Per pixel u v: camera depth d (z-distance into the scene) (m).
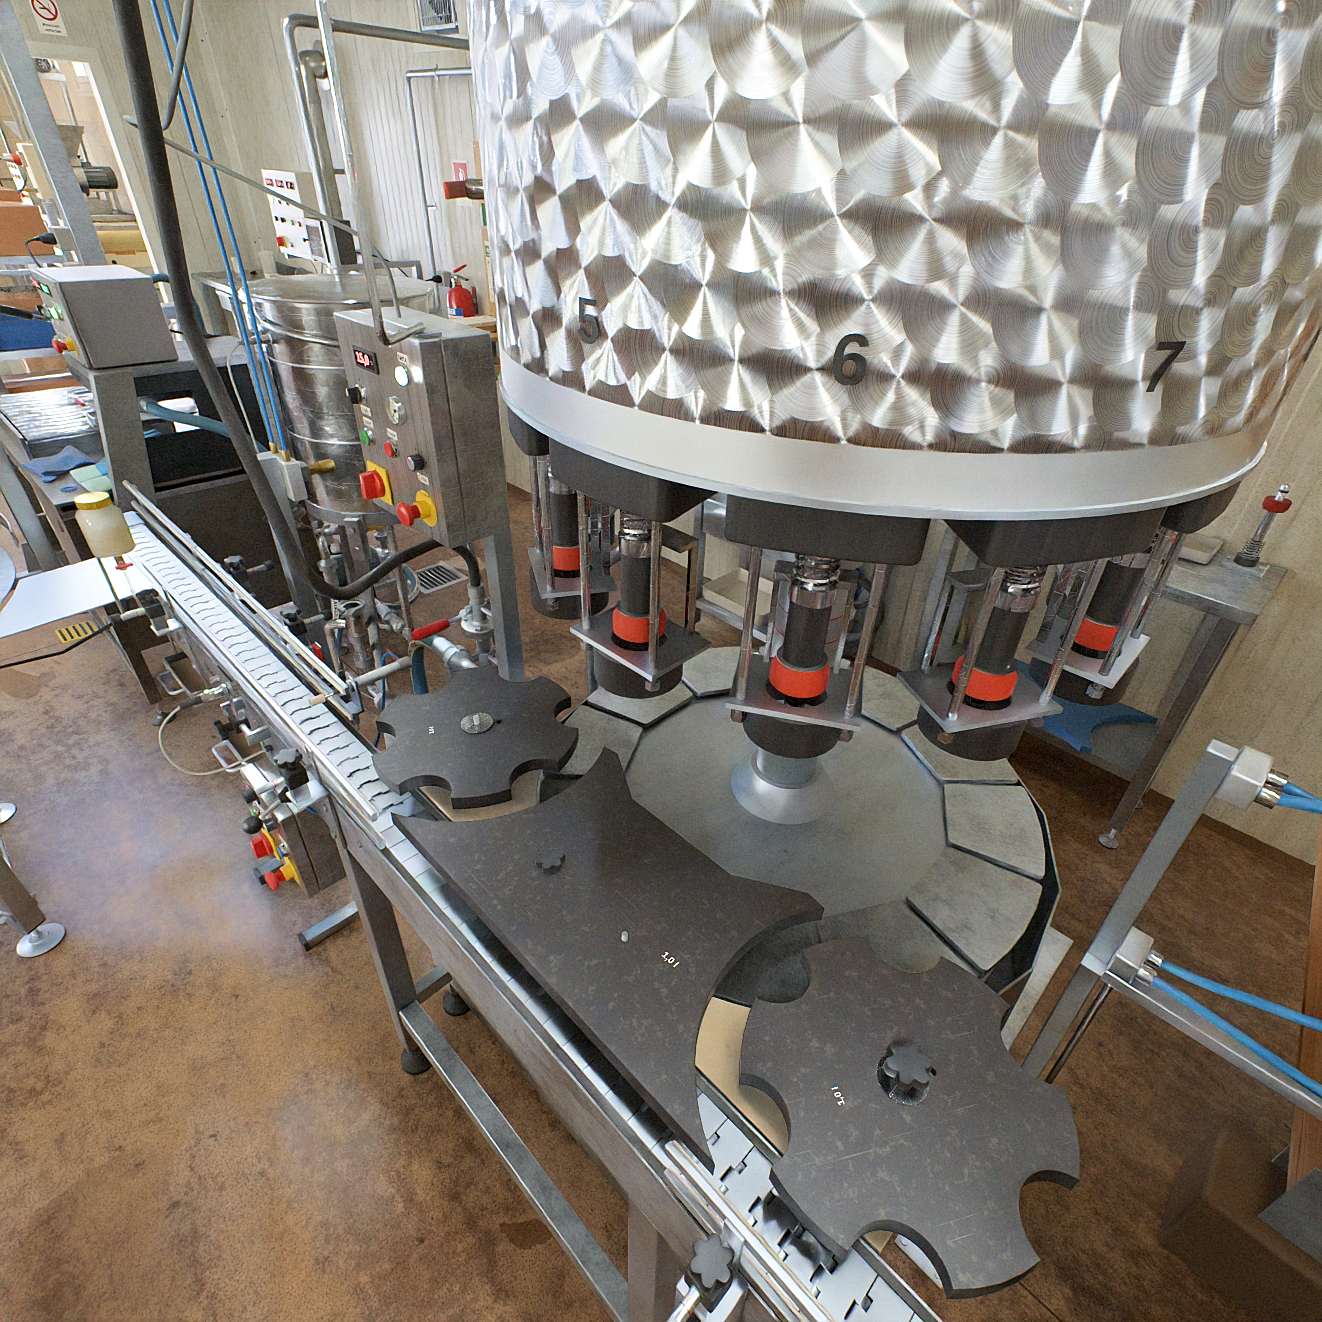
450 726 1.249
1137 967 0.880
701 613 3.475
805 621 0.665
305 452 2.103
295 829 1.360
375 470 1.270
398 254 4.532
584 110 0.507
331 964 1.930
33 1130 1.600
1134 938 0.912
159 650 3.077
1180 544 0.764
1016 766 2.657
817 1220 0.687
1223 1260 1.399
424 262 4.370
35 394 2.842
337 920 2.000
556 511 0.869
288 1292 1.389
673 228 0.503
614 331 0.568
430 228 4.113
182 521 2.474
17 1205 1.491
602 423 0.619
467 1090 1.449
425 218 4.073
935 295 0.471
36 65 6.677
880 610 1.264
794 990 0.949
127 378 2.175
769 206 0.469
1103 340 0.487
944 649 2.734
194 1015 1.810
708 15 0.434
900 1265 1.450
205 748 2.594
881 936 1.020
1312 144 0.453
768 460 0.555
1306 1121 1.224
